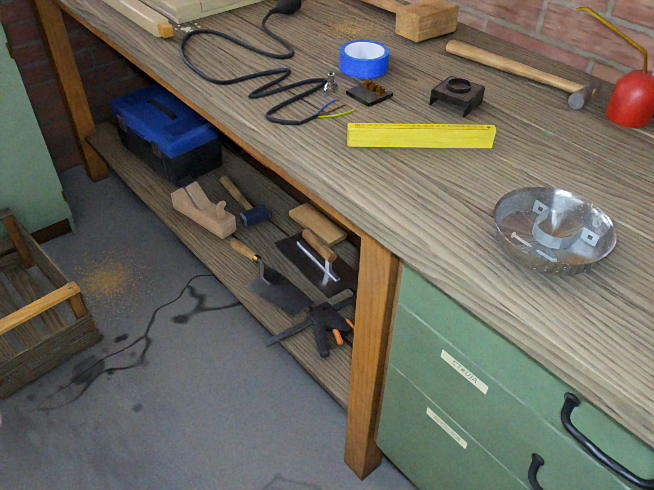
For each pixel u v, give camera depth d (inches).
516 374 30.99
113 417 60.76
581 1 42.90
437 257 28.72
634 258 28.88
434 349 36.16
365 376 45.10
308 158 34.99
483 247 29.30
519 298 26.74
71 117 83.34
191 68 43.29
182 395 62.85
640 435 23.30
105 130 87.13
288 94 40.89
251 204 74.83
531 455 32.94
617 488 28.76
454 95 38.55
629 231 30.41
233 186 75.39
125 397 62.56
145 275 76.21
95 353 66.81
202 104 42.05
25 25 78.12
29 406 61.58
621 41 41.92
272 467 56.97
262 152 38.04
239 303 72.82
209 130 75.52
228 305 72.54
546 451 31.88
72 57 78.29
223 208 67.88
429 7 47.45
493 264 28.39
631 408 23.05
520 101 40.66
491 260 28.60
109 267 77.21
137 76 92.93
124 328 69.59
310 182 34.90
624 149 36.27
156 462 57.17
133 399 62.39
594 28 43.02
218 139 77.36
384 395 44.41
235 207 73.93
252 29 49.33
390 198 32.18
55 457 57.41
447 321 33.78
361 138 35.59
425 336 36.31
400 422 44.29
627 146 36.53
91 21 52.92
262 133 37.06
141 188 76.60
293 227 71.19
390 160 34.96
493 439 35.42
